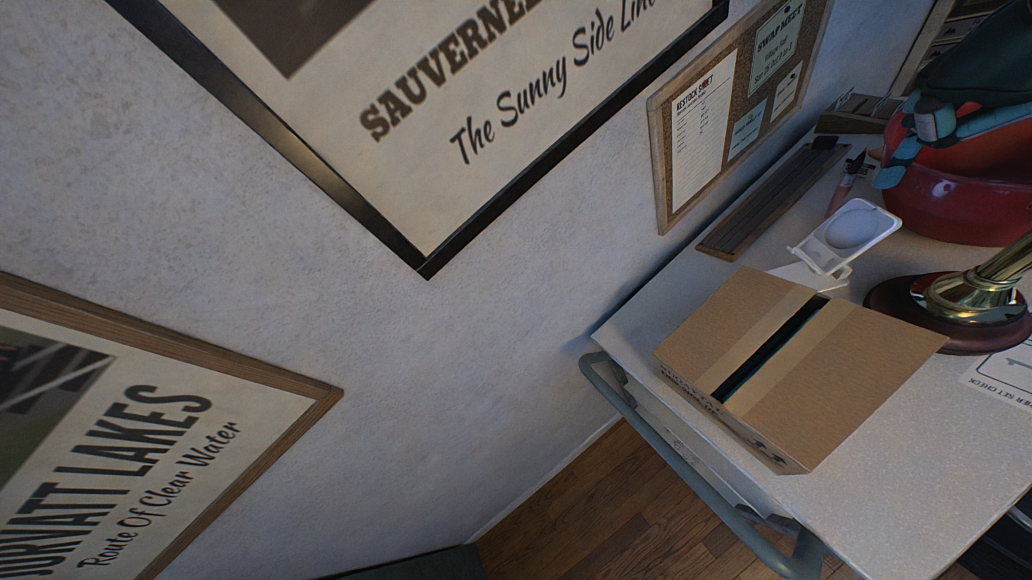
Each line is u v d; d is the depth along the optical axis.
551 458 1.020
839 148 0.464
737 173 0.539
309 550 0.546
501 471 0.832
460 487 0.746
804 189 0.459
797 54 0.410
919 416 0.262
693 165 0.439
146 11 0.125
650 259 0.555
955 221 0.278
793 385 0.267
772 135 0.525
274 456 0.339
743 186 0.583
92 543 0.282
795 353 0.280
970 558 0.551
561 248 0.409
